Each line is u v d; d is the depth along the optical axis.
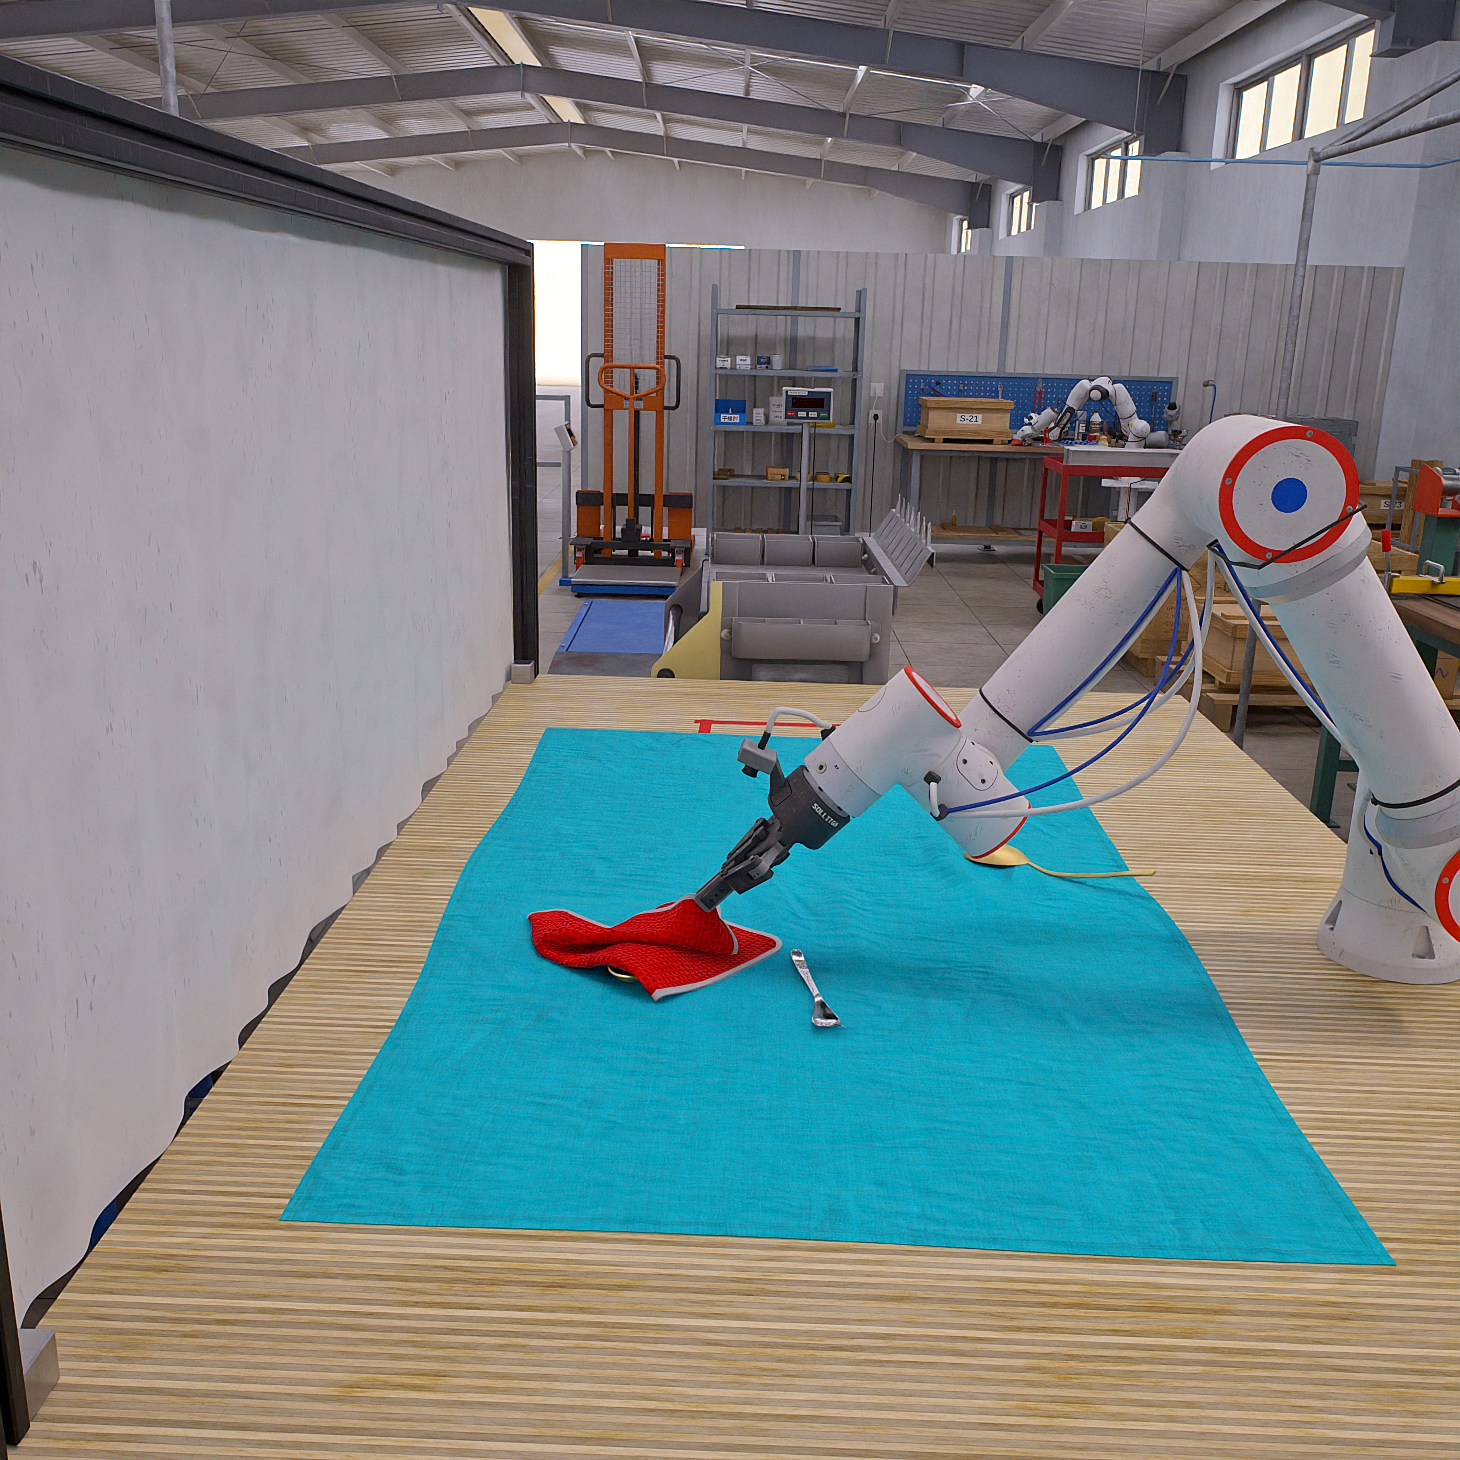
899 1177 1.086
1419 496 4.571
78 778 0.947
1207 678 5.845
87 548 0.948
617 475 9.937
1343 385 9.752
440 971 1.408
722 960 1.442
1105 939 1.526
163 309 1.063
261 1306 0.927
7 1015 0.873
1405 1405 0.869
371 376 1.623
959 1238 1.015
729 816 1.876
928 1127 1.156
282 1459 0.804
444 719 2.025
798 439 9.864
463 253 1.975
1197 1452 0.827
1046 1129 1.158
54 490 0.898
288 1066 1.224
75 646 0.932
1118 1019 1.348
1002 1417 0.850
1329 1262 1.000
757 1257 0.990
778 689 2.547
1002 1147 1.130
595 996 1.364
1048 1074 1.244
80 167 0.935
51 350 0.890
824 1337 0.913
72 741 0.937
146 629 1.062
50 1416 0.830
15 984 0.877
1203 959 1.486
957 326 9.635
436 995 1.357
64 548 0.913
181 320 1.095
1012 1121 1.168
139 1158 1.065
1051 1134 1.151
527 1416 0.840
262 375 1.286
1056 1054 1.279
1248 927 1.570
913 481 9.138
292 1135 1.121
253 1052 1.245
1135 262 9.517
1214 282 9.568
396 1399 0.851
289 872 1.382
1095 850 1.790
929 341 9.668
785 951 1.474
